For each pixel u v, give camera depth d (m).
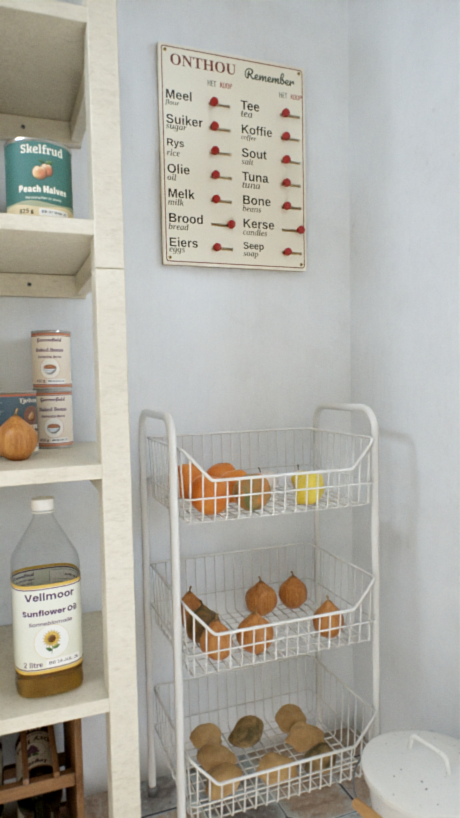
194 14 1.265
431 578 1.197
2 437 0.919
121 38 1.214
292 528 1.407
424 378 1.193
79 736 0.973
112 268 0.873
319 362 1.412
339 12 1.388
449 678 1.159
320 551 1.373
